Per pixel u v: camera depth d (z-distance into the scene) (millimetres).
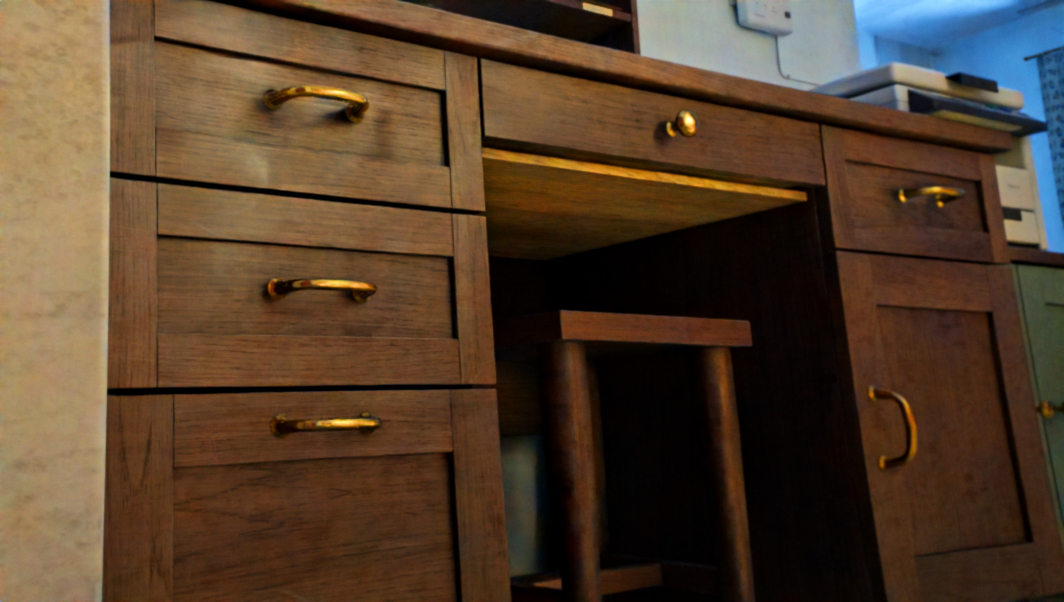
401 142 980
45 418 643
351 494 883
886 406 1311
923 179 1465
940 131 1455
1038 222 1945
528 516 1752
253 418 836
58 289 661
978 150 1543
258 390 1412
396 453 906
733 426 1275
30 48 680
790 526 1348
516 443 1766
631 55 1141
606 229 1504
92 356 666
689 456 1490
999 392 1467
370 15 951
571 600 1088
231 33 889
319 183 912
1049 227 5427
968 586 1329
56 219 669
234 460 821
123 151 815
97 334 670
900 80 1793
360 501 886
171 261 829
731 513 1246
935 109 1763
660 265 1557
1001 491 1423
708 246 1482
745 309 1422
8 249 649
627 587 1284
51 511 636
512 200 1280
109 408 773
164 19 856
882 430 1297
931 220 1457
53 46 689
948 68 5908
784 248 1376
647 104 1172
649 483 1552
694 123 1159
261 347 851
